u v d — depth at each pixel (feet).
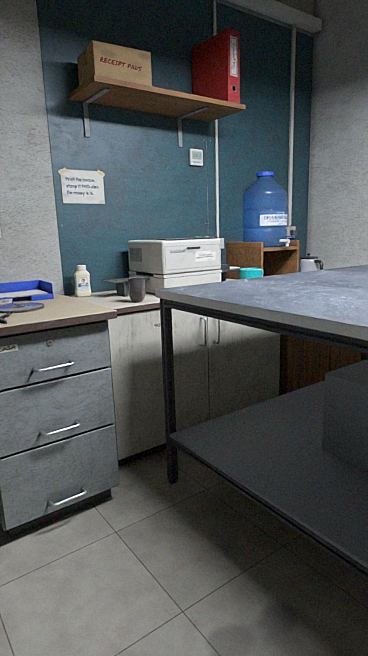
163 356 5.368
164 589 4.040
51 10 5.985
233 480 4.568
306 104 9.239
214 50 6.928
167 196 7.581
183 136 7.571
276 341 7.529
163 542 4.651
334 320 3.190
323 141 9.260
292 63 8.738
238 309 4.026
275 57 8.512
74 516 5.123
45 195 6.359
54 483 4.814
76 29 6.221
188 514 5.099
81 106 6.444
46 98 6.136
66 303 5.385
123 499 5.422
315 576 4.139
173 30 7.123
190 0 7.215
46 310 4.927
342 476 4.488
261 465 4.742
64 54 6.181
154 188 7.402
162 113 7.187
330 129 9.081
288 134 9.071
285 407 6.257
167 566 4.316
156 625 3.673
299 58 8.896
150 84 6.103
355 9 8.255
